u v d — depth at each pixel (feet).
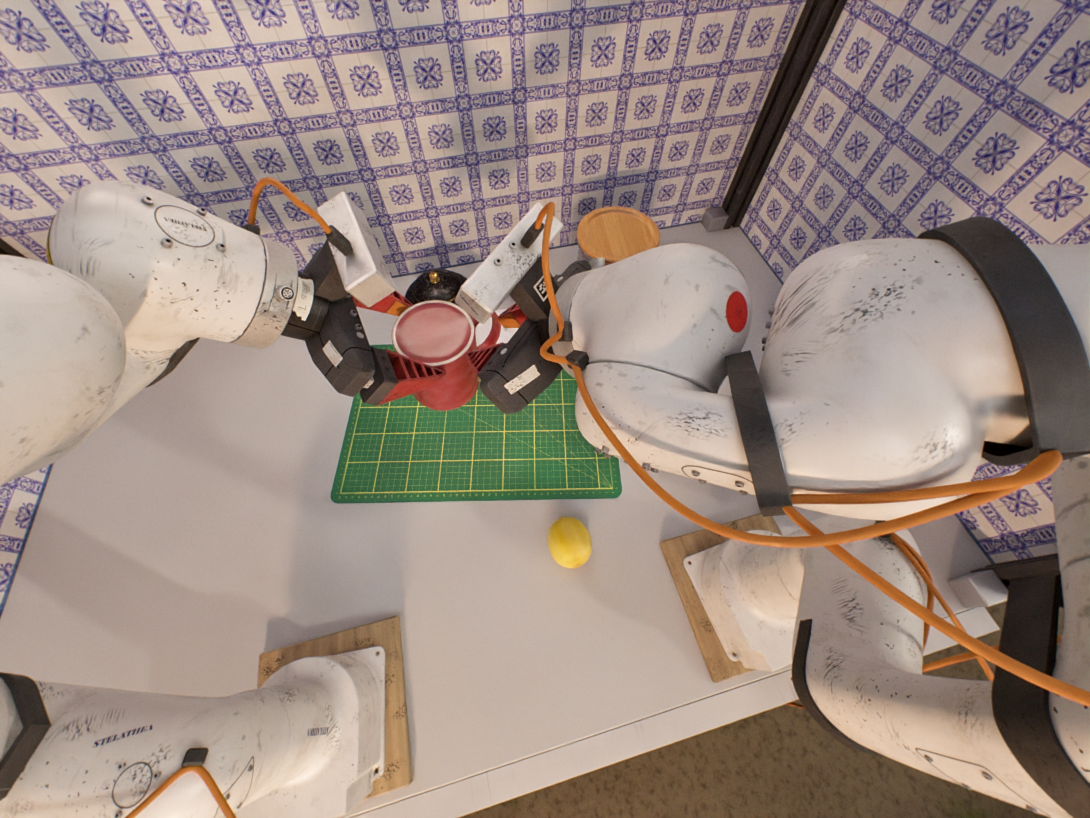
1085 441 0.457
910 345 0.511
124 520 2.086
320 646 1.777
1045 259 0.488
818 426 0.532
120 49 1.659
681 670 1.768
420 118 2.132
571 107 2.272
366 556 1.999
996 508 1.909
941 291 0.513
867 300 0.547
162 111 1.851
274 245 0.944
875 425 0.505
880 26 1.940
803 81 2.343
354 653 1.750
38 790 0.855
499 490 2.149
